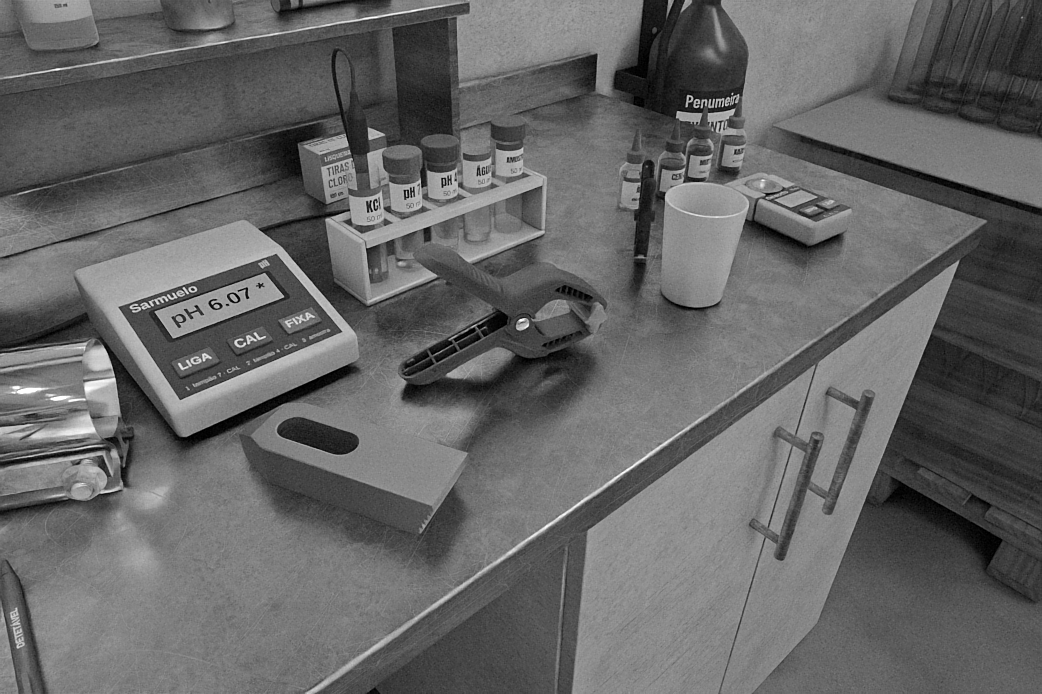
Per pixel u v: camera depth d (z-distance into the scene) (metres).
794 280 0.741
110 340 0.601
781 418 0.722
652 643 0.760
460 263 0.550
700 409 0.580
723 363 0.629
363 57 0.942
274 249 0.652
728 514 0.742
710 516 0.710
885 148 1.468
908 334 0.886
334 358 0.600
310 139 0.925
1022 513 1.499
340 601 0.437
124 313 0.574
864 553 1.599
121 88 0.777
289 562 0.459
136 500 0.499
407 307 0.693
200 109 0.838
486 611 0.742
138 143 0.811
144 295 0.590
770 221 0.818
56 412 0.457
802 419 0.765
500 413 0.574
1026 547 1.475
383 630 0.422
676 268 0.680
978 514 1.530
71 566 0.455
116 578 0.449
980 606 1.497
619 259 0.771
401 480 0.472
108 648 0.412
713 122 1.210
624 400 0.588
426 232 0.815
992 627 1.459
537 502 0.501
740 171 0.961
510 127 0.733
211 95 0.840
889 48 1.882
